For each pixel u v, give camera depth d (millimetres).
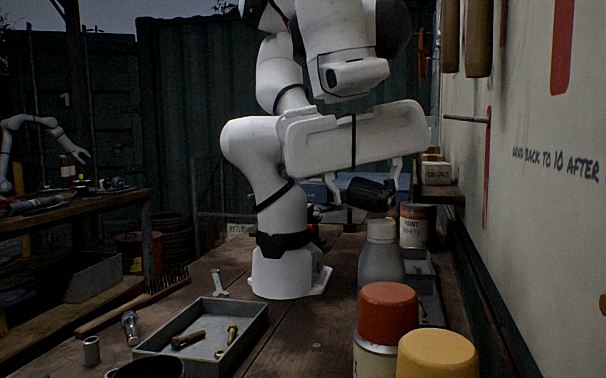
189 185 4386
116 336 721
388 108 536
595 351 188
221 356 590
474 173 566
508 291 357
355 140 532
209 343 688
